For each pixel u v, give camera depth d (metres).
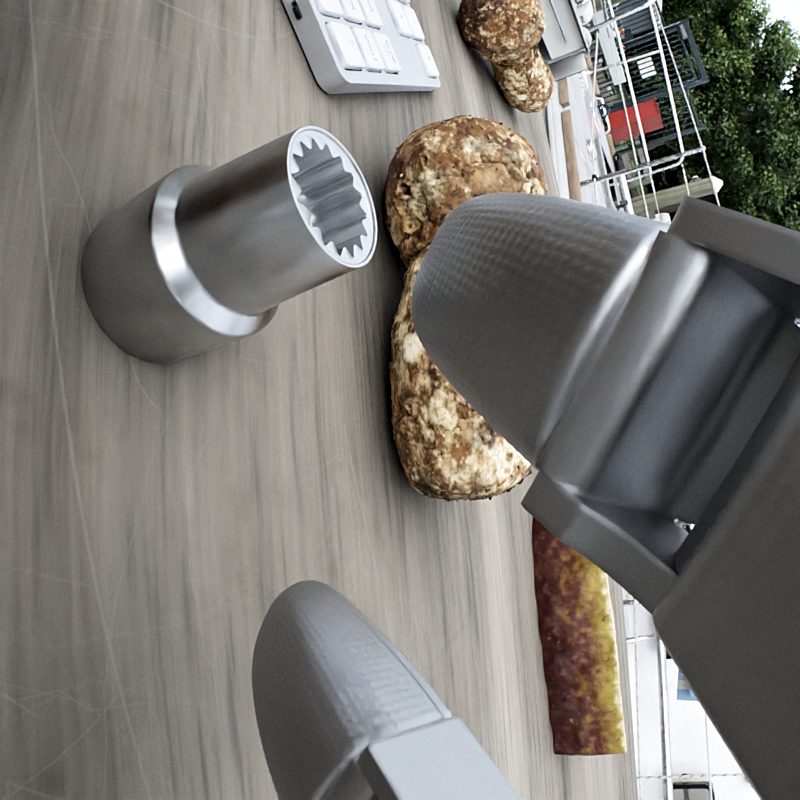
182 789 0.086
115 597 0.084
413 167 0.163
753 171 32.895
